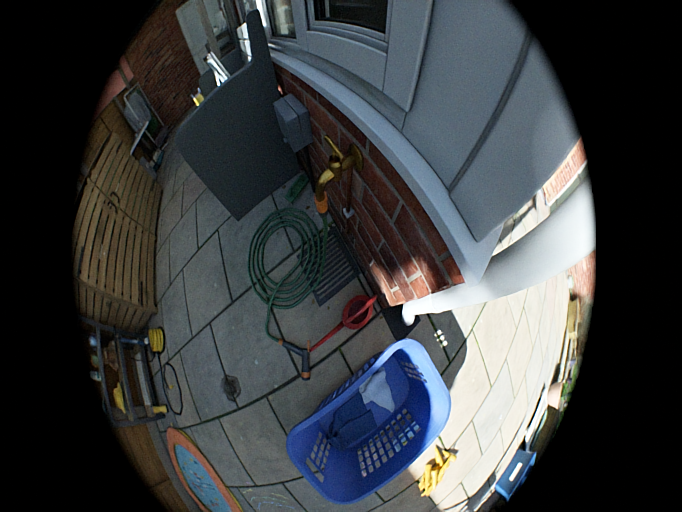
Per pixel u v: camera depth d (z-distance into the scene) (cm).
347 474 38.3
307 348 66.7
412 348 43.8
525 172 6.3
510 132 6.4
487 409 44.9
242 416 58.2
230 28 62.3
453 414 50.8
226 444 50.6
